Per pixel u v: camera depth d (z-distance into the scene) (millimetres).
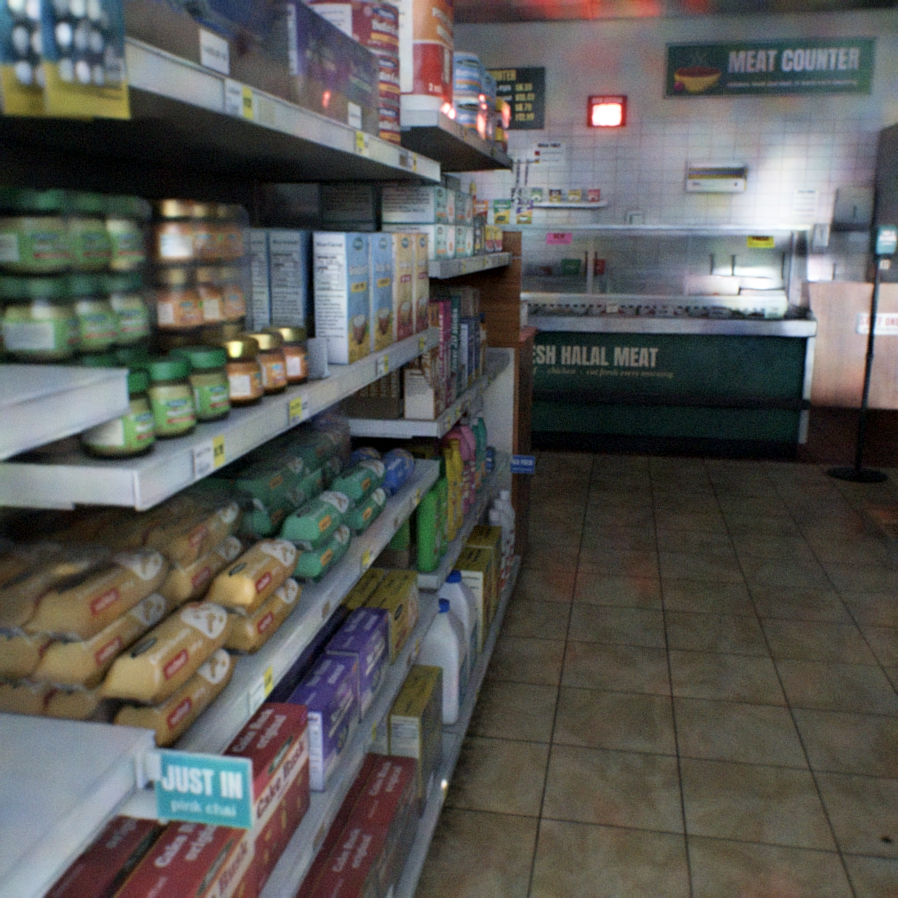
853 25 7623
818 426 6171
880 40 7611
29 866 608
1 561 901
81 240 796
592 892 1765
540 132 8250
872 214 7902
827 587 3317
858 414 6600
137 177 1426
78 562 908
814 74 7746
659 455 5324
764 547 3744
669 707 2463
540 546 3744
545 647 2820
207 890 918
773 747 2272
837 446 5577
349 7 1453
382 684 1599
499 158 2645
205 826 977
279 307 1320
